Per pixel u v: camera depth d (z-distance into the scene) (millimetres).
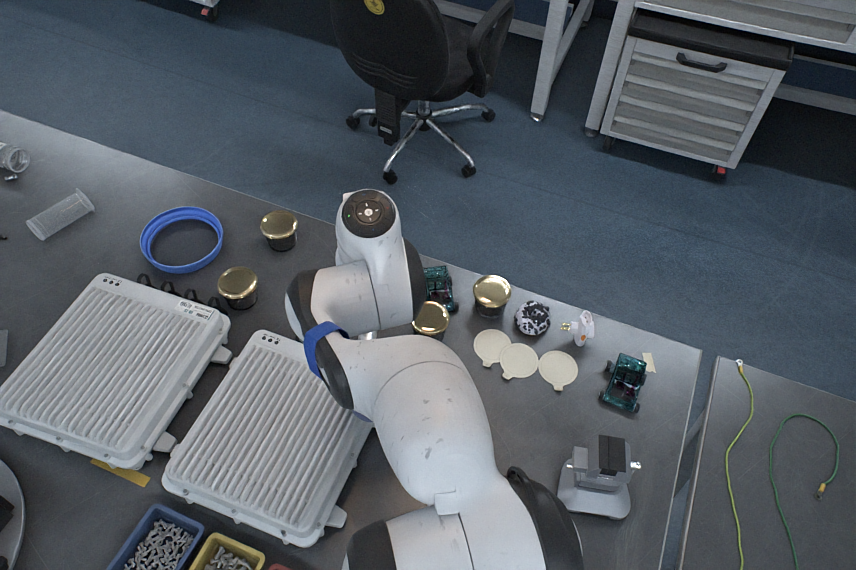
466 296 1658
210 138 3161
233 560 1289
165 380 1406
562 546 640
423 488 649
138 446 1358
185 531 1330
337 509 1338
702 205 3005
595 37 3664
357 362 769
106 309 1500
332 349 806
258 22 3659
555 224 2924
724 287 2757
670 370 1558
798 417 1503
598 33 3684
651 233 2908
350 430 1361
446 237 2868
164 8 3692
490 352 1569
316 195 2983
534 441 1451
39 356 1426
